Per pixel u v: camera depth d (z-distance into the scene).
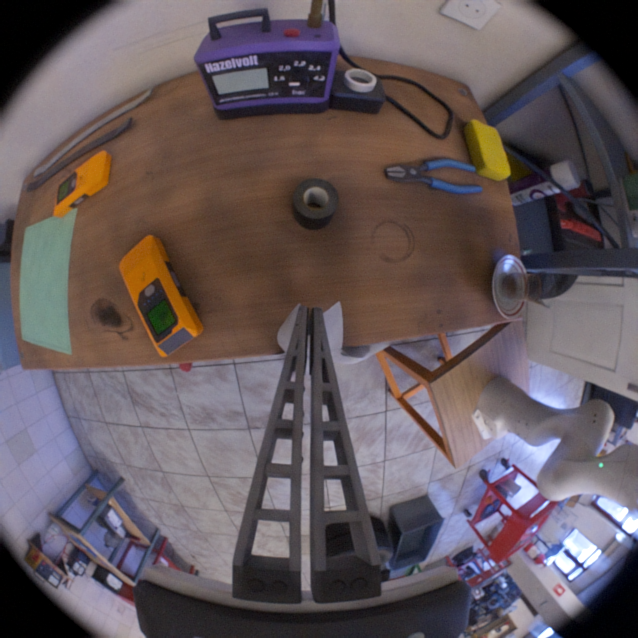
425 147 0.273
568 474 0.200
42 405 0.799
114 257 0.250
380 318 0.303
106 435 1.112
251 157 0.254
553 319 1.054
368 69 0.239
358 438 1.278
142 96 0.190
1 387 0.416
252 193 0.263
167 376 1.112
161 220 0.253
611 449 1.415
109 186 0.227
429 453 1.366
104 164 0.202
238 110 0.219
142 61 0.124
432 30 0.133
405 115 0.261
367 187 0.276
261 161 0.257
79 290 0.246
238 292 0.280
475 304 0.317
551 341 1.080
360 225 0.283
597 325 0.684
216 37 0.097
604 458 0.141
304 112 0.243
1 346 0.239
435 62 0.217
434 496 1.465
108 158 0.207
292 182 0.266
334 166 0.268
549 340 1.092
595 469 0.148
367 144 0.266
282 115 0.246
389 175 0.266
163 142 0.230
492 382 0.543
